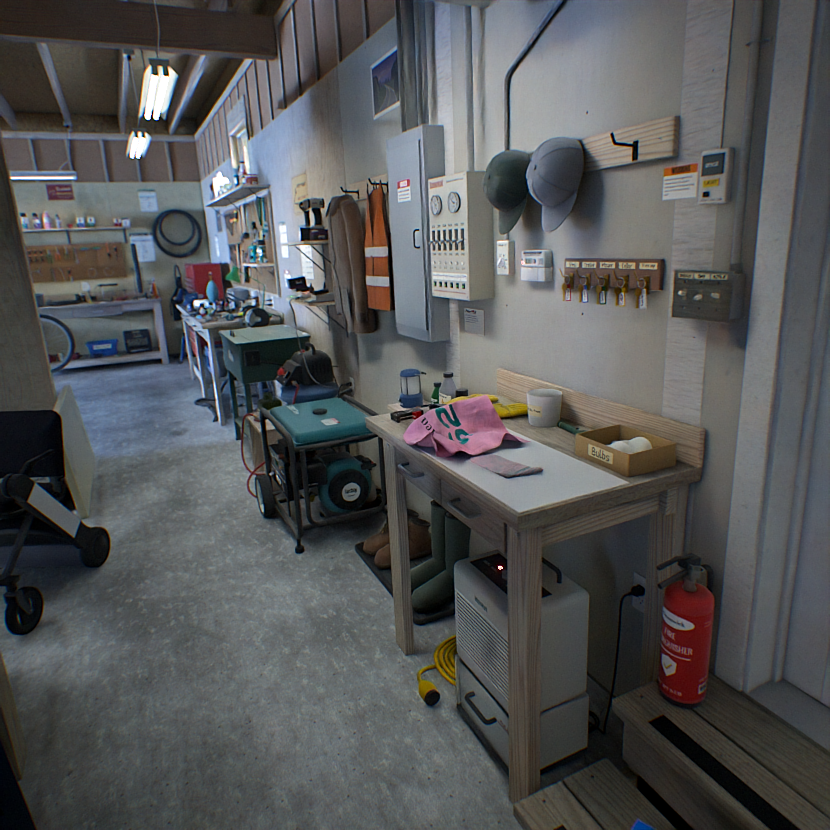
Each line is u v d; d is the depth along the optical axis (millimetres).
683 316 1466
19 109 7558
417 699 2062
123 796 1747
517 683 1535
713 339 1458
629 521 1817
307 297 3888
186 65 6053
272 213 5161
